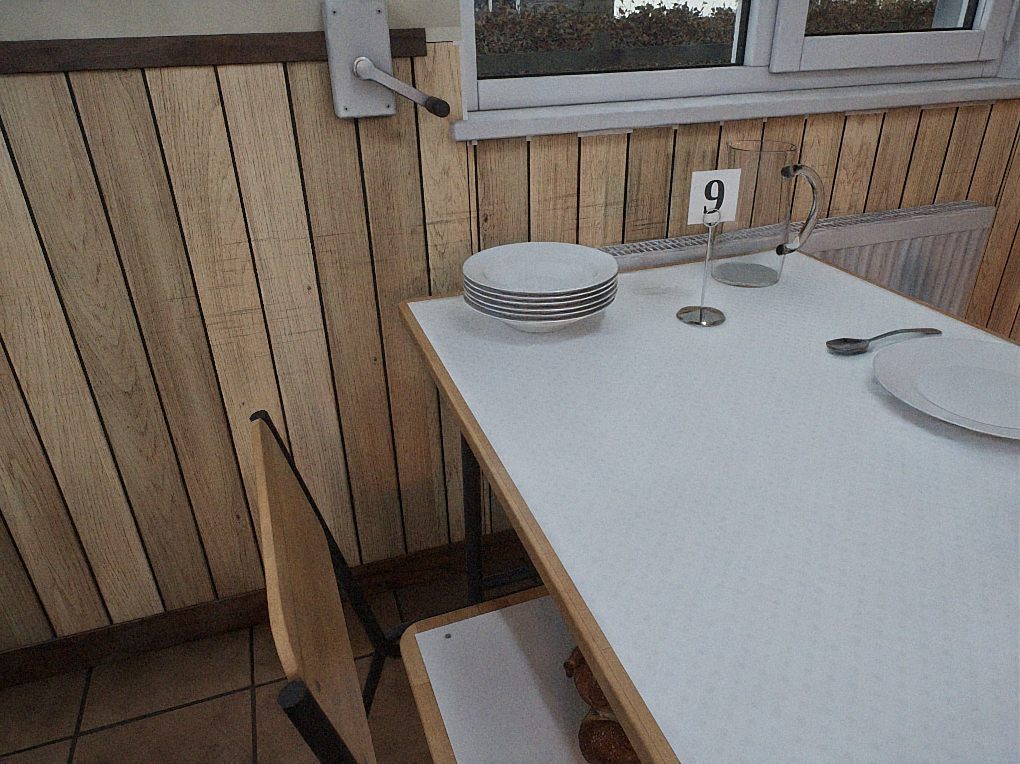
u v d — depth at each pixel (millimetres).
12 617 1328
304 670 437
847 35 1463
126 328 1170
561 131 1234
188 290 1176
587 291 939
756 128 1390
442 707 800
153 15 999
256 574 1464
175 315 1186
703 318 1020
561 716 787
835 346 938
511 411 813
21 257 1076
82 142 1038
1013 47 1598
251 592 1474
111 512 1302
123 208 1092
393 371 1363
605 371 897
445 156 1218
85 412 1208
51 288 1108
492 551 1641
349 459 1417
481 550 1173
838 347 937
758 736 448
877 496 661
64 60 984
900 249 1523
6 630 1336
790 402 818
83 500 1275
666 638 519
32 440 1199
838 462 711
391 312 1309
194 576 1418
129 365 1197
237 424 1307
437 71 1154
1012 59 1605
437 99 1056
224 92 1069
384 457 1442
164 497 1323
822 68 1462
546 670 842
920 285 1584
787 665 495
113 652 1427
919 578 567
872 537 611
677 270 1228
